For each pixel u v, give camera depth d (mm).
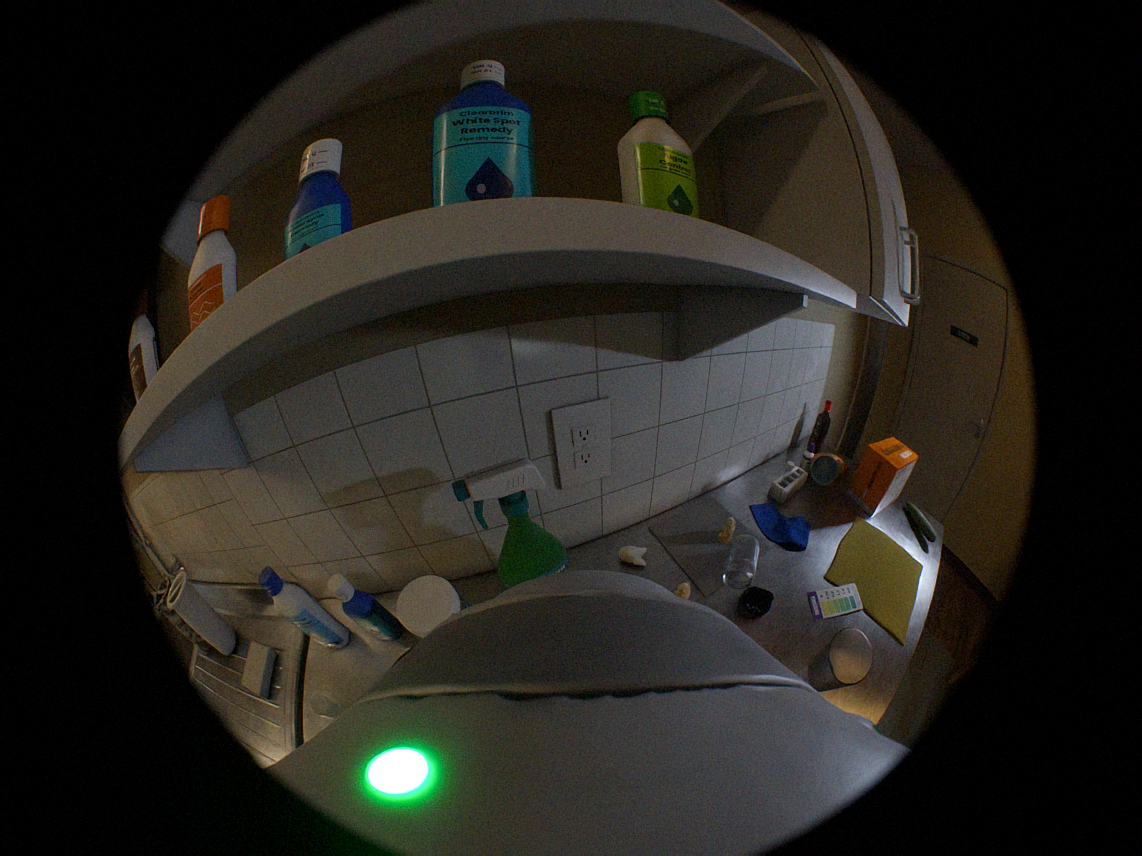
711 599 354
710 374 430
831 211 154
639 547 473
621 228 78
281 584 190
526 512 302
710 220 307
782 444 668
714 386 446
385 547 340
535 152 200
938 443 716
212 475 152
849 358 719
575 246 76
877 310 248
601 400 366
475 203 59
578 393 354
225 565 185
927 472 817
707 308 301
